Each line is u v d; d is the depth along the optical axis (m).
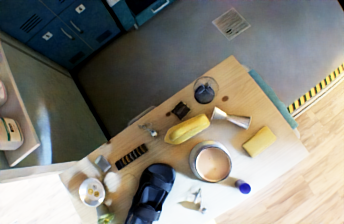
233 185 0.624
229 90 0.667
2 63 0.706
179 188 0.664
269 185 1.365
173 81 1.645
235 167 0.630
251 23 1.549
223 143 0.649
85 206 0.736
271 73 1.463
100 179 0.736
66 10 1.225
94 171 0.746
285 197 1.324
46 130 0.956
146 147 0.697
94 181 0.733
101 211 0.668
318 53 1.387
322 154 1.296
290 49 1.447
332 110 1.313
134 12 1.634
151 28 1.760
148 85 1.693
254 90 0.647
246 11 1.572
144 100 1.684
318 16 1.413
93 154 0.756
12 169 0.641
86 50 1.671
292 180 1.329
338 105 1.304
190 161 0.633
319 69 1.373
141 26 1.787
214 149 0.556
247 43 1.538
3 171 0.611
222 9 1.625
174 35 1.698
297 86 1.403
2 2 0.932
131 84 1.733
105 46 1.837
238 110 0.651
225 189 0.628
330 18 1.382
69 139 1.099
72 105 1.416
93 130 1.476
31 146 0.619
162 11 1.757
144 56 1.739
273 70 1.462
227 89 0.669
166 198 0.669
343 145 1.259
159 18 1.755
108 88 1.782
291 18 1.472
